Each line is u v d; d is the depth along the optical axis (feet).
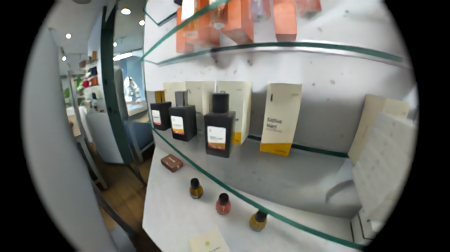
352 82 0.414
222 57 0.815
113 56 2.501
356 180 0.279
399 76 0.219
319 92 0.539
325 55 0.467
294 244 0.466
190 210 0.823
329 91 0.505
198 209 0.840
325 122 0.552
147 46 1.333
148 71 1.431
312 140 0.616
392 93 0.268
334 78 0.472
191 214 0.786
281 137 0.555
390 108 0.220
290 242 0.489
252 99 0.780
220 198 0.758
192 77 1.017
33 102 0.256
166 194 0.962
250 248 0.505
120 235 1.467
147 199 0.863
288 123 0.521
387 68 0.262
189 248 0.506
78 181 0.672
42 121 0.346
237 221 0.729
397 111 0.197
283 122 0.534
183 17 0.481
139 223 2.377
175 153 1.528
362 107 0.403
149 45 1.300
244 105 0.645
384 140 0.183
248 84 0.660
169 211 0.786
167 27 1.045
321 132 0.575
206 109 0.832
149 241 1.926
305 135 0.637
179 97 0.691
